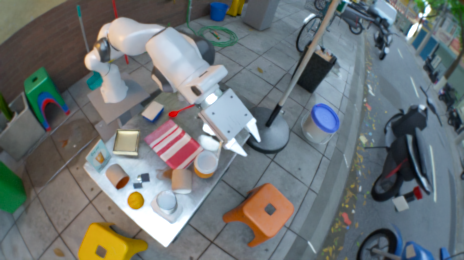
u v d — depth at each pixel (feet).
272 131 5.350
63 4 3.264
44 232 2.857
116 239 2.559
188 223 3.957
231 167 4.863
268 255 3.783
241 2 9.136
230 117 1.361
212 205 4.263
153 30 1.702
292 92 6.875
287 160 5.257
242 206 3.332
